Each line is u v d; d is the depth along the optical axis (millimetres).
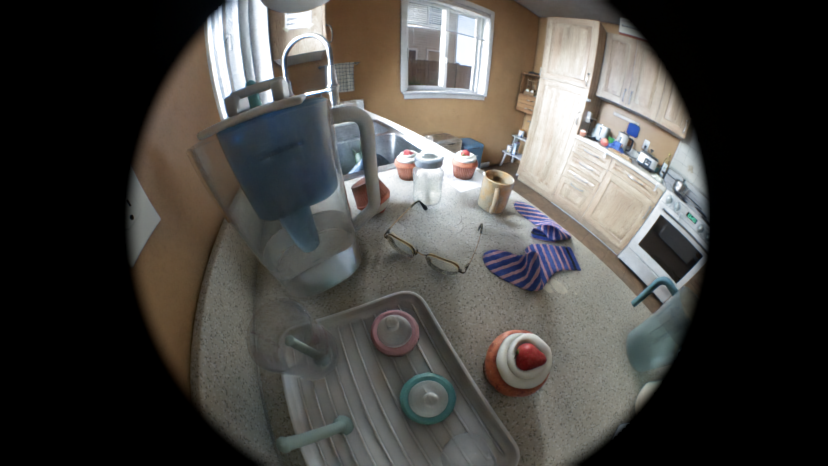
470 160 466
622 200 1203
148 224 67
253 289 235
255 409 102
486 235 349
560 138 1639
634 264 1133
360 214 283
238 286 196
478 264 299
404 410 132
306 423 113
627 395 96
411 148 737
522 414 129
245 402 96
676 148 728
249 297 214
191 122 140
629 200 1134
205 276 141
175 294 88
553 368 164
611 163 1215
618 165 1156
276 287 249
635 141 1168
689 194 675
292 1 87
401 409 142
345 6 834
